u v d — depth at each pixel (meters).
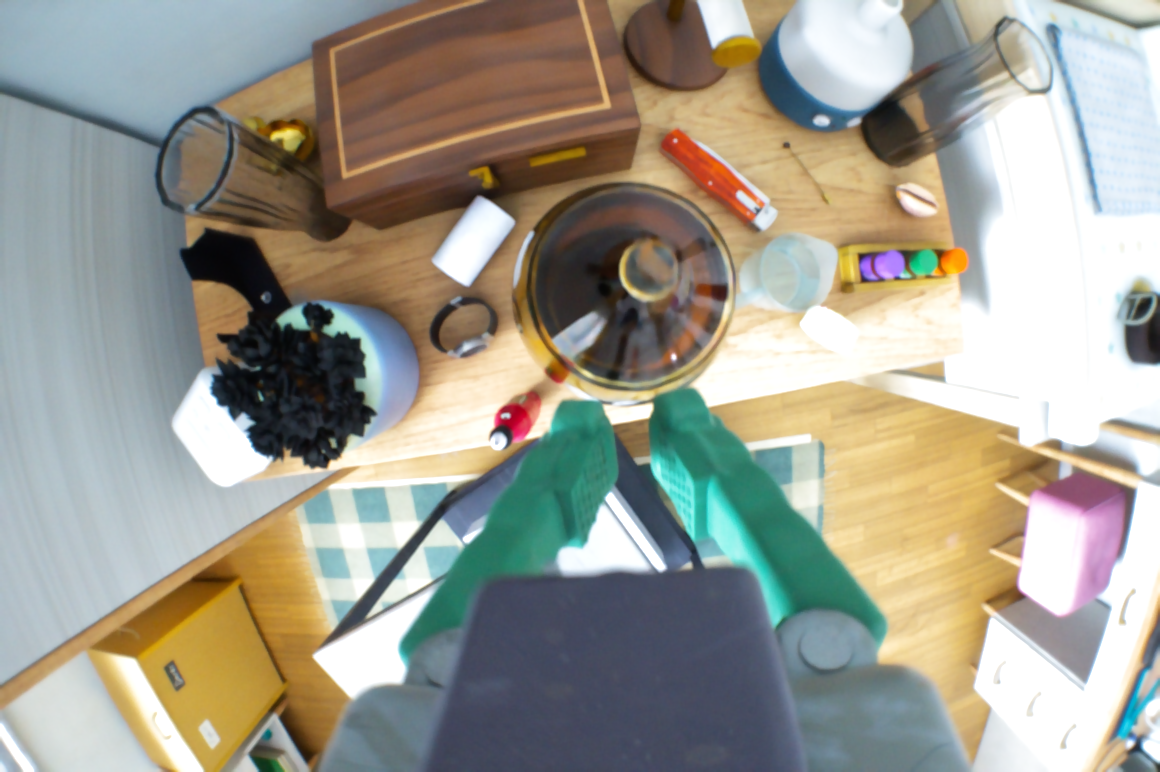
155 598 0.385
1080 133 0.328
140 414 0.422
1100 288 0.355
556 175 0.402
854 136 0.410
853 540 1.360
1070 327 0.328
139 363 0.429
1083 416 0.344
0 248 0.243
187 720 1.005
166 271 0.482
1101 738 0.655
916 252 0.371
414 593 0.610
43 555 0.262
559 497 0.120
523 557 0.102
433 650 0.076
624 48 0.409
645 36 0.393
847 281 0.419
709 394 0.455
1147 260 0.342
